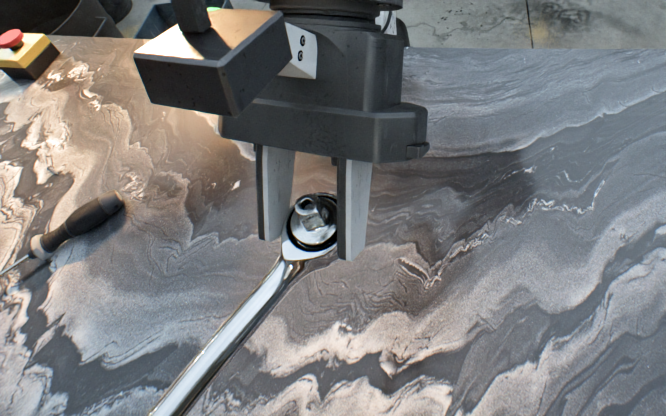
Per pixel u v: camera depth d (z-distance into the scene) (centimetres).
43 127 62.4
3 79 72.1
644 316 36.5
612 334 35.9
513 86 59.2
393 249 44.4
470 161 51.5
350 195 21.5
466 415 33.0
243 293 42.2
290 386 35.7
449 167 51.2
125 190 52.8
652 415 31.8
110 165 56.0
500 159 51.1
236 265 44.5
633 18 160.2
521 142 52.5
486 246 43.5
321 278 42.8
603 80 57.8
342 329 38.8
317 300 41.1
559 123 53.8
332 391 35.1
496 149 52.2
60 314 42.1
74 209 51.2
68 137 60.4
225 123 22.7
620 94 55.7
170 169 54.7
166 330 40.0
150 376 37.3
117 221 49.5
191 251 46.0
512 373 34.7
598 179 47.3
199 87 14.1
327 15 22.2
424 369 35.7
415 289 41.0
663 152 48.5
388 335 38.1
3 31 158.7
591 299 38.2
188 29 15.6
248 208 49.7
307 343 38.2
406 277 42.0
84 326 41.0
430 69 63.4
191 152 56.6
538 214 45.3
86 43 77.3
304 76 21.5
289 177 25.3
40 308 42.8
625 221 43.3
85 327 40.9
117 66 71.4
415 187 49.8
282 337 38.7
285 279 22.1
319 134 21.1
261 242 46.3
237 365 37.3
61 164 56.8
